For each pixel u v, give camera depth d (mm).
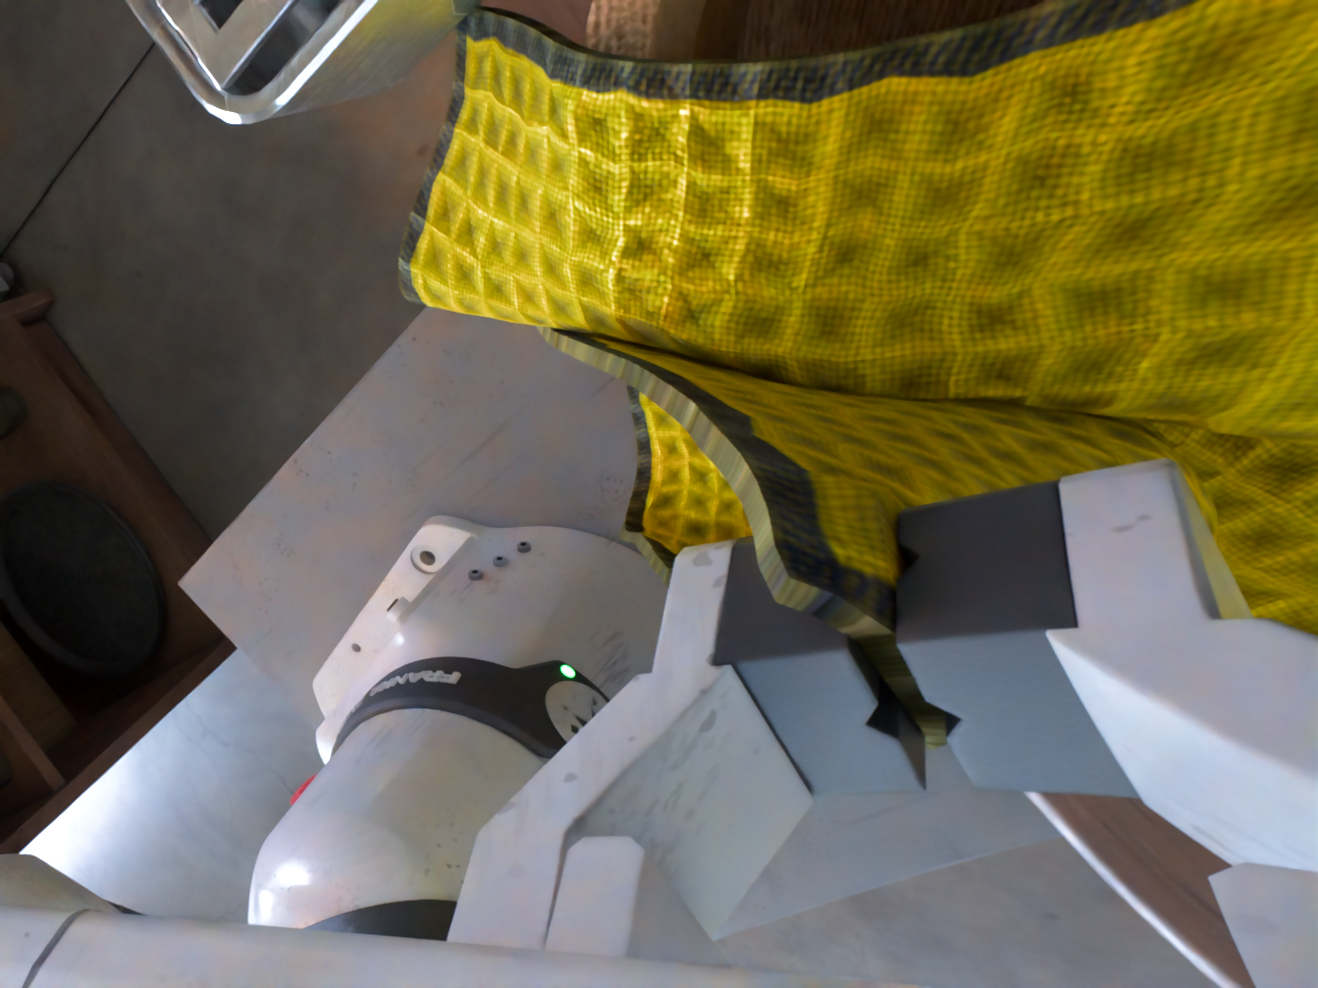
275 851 361
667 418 286
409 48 176
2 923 103
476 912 77
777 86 136
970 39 128
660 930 72
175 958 83
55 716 1790
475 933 76
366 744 390
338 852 339
